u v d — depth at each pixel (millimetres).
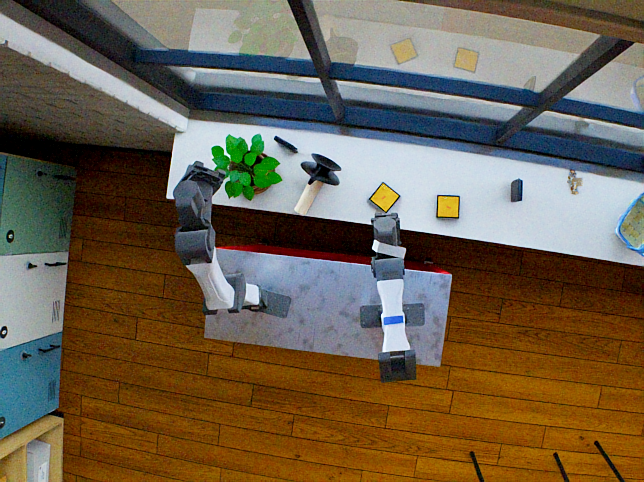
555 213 1803
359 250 2666
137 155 2722
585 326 2601
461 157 1816
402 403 2702
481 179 1816
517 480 2683
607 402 2617
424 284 1823
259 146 1670
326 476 2762
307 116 1814
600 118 1247
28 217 2301
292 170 1866
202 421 2795
